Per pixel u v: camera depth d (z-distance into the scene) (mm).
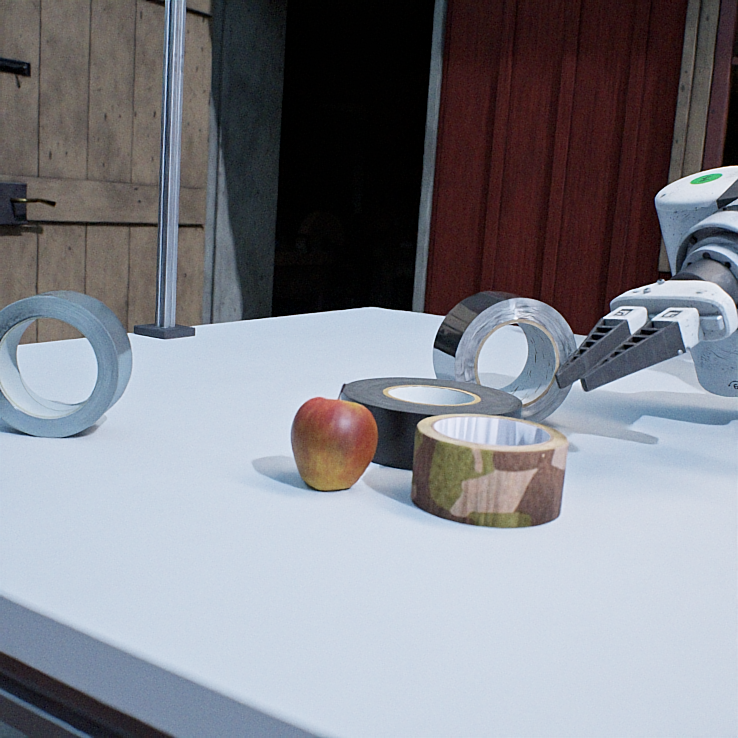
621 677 399
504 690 382
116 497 587
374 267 8463
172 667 383
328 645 411
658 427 898
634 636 439
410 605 458
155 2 3055
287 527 555
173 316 1256
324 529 556
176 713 384
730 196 784
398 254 5602
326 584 476
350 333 1400
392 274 5689
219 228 3514
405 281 8293
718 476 734
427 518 589
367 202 8428
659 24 2451
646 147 2508
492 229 2786
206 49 3290
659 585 504
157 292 1246
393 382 797
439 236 2900
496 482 573
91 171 2940
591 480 699
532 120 2684
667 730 358
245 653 398
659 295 704
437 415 683
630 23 2494
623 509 634
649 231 2529
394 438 693
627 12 2495
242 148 3570
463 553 533
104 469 644
